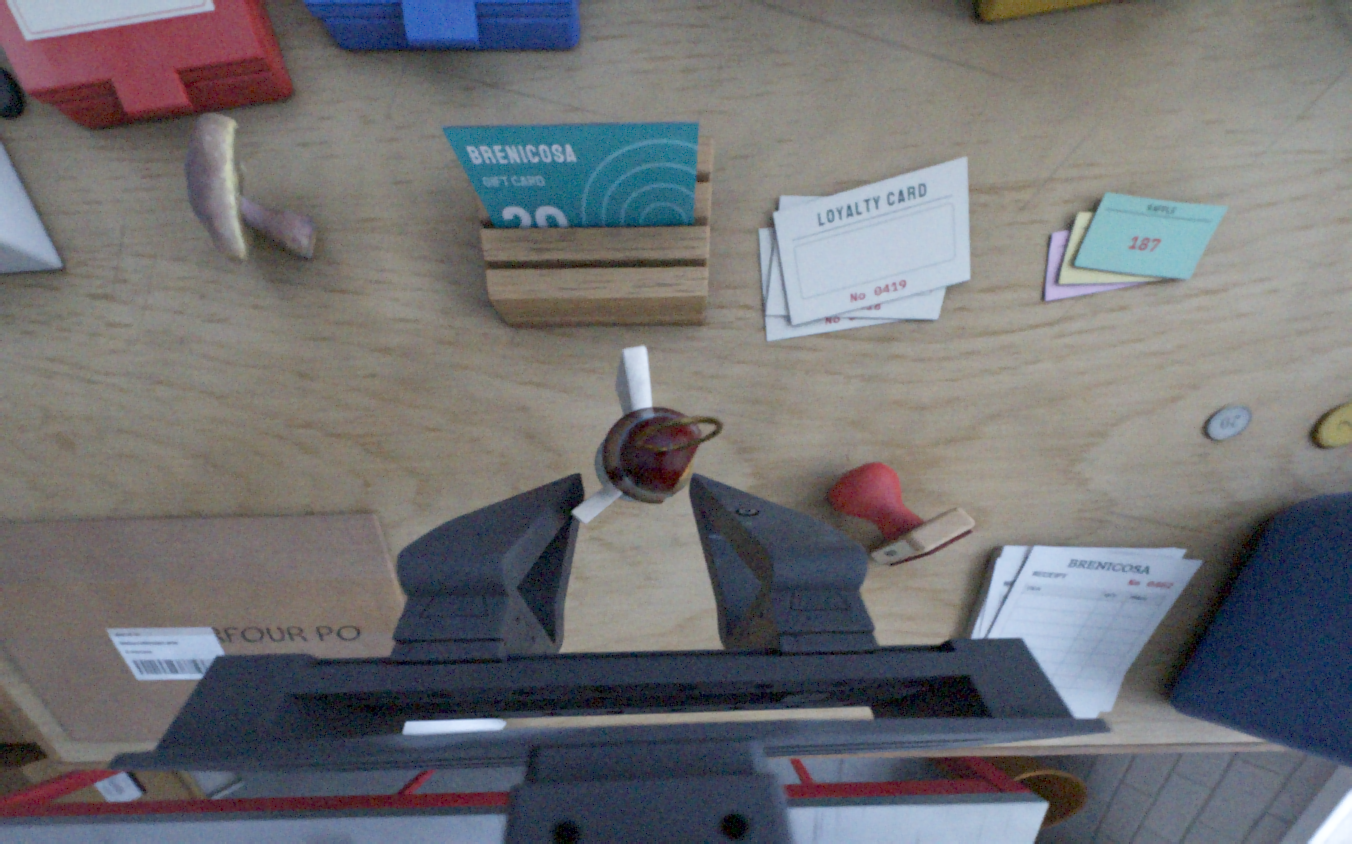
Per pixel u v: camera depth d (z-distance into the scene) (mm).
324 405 209
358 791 1471
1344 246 175
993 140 165
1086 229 173
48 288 192
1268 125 161
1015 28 153
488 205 153
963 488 217
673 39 156
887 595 242
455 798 369
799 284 182
